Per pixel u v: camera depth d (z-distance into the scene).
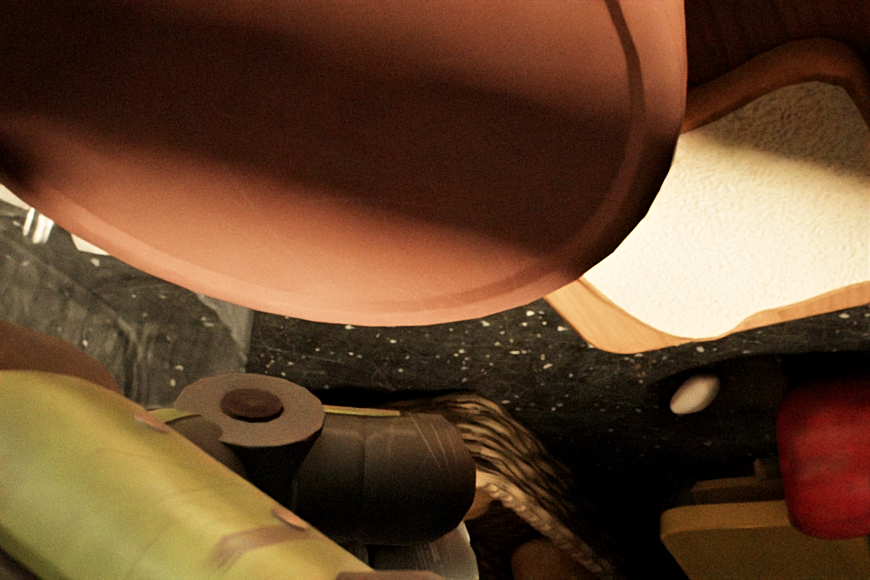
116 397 0.060
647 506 0.674
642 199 0.150
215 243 0.174
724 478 0.611
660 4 0.119
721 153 0.298
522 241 0.165
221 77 0.138
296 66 0.135
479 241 0.166
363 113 0.142
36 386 0.055
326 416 0.102
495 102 0.137
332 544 0.058
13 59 0.139
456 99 0.138
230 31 0.131
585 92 0.134
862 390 0.459
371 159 0.150
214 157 0.154
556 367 0.519
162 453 0.055
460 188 0.154
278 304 0.187
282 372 0.554
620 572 0.620
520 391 0.546
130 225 0.172
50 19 0.132
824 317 0.454
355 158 0.151
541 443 0.594
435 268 0.174
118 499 0.051
